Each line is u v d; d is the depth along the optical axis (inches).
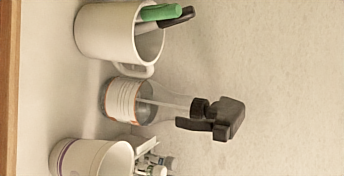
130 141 19.58
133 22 14.26
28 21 13.58
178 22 16.06
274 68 17.04
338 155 16.41
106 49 15.35
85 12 15.69
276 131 17.59
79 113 17.05
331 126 16.31
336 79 15.83
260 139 18.06
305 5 15.85
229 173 19.28
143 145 18.06
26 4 13.40
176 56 19.44
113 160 16.61
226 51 18.02
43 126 14.97
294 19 16.18
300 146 17.16
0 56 10.88
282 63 16.81
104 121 19.05
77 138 16.12
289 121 17.18
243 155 18.68
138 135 21.75
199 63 18.87
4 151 11.08
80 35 15.69
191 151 20.16
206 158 19.78
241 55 17.69
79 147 15.01
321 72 16.07
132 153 16.16
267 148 17.98
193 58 18.98
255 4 16.88
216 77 18.56
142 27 16.36
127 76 18.14
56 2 14.80
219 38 18.06
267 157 18.07
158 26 16.18
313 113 16.58
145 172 17.64
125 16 14.48
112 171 16.53
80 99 16.99
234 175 19.16
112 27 14.71
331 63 15.80
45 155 15.29
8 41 10.68
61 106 15.83
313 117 16.61
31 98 14.18
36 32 14.01
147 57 16.62
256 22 17.02
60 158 15.09
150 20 14.71
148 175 17.63
